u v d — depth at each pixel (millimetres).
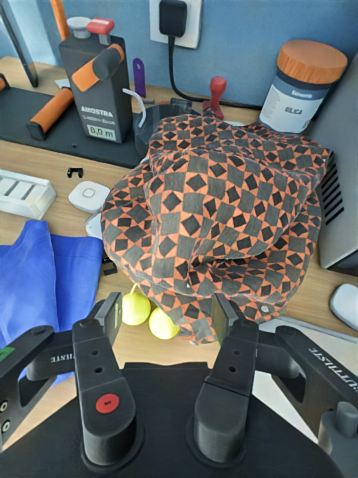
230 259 219
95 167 323
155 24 345
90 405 56
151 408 65
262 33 351
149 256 170
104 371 70
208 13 346
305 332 200
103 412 53
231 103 424
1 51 465
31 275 215
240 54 379
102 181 310
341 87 311
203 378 76
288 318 212
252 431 59
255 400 68
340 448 61
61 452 53
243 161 186
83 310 209
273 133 330
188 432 57
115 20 379
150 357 206
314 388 81
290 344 94
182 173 166
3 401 74
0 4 315
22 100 375
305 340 97
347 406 66
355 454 60
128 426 51
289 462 52
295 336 100
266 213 193
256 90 418
